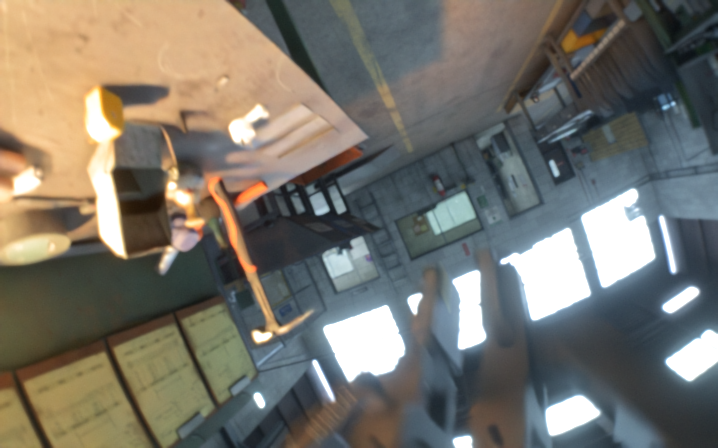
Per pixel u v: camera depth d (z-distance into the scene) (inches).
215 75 13.34
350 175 195.33
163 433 22.62
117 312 25.25
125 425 19.68
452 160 253.01
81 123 10.95
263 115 18.28
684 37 34.62
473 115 181.71
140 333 25.88
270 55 13.80
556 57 101.19
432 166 258.31
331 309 292.84
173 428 23.88
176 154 18.69
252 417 301.32
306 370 448.90
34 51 6.14
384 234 274.00
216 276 177.00
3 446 9.41
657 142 264.61
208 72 12.88
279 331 24.90
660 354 203.93
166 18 8.68
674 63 43.53
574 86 136.10
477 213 251.69
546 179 230.08
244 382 35.58
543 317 368.29
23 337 15.35
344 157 120.68
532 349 2.60
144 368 24.47
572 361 2.05
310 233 99.76
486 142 317.23
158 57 10.31
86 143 12.41
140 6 7.53
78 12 6.15
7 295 15.20
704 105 40.67
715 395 113.50
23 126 8.49
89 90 9.57
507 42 93.46
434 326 3.61
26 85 7.01
